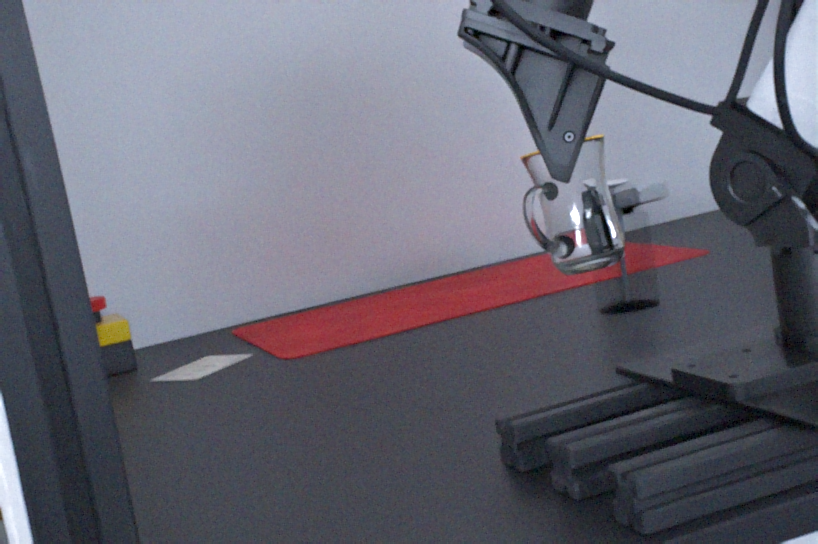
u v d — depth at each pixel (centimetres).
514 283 139.5
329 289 149.8
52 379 50.4
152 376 124.4
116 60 138.5
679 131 166.7
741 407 69.4
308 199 147.9
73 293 49.6
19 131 48.4
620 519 64.2
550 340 108.7
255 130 144.9
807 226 71.0
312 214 148.3
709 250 139.6
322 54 147.3
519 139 157.9
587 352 102.0
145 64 139.7
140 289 141.3
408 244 153.2
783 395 69.2
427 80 152.5
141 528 77.6
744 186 73.7
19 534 49.6
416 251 153.7
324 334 129.3
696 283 122.5
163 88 140.6
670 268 132.8
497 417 76.7
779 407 67.2
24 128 48.5
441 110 153.5
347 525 71.2
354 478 79.6
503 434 76.0
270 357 123.2
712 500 63.4
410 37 151.3
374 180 150.9
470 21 78.2
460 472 77.0
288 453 88.0
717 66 168.1
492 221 157.3
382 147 151.0
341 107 148.6
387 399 98.2
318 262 149.0
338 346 121.8
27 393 49.2
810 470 65.5
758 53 170.3
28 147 48.6
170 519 78.3
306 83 146.8
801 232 71.4
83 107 137.5
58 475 50.0
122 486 50.9
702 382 72.2
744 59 71.7
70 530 50.3
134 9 138.8
